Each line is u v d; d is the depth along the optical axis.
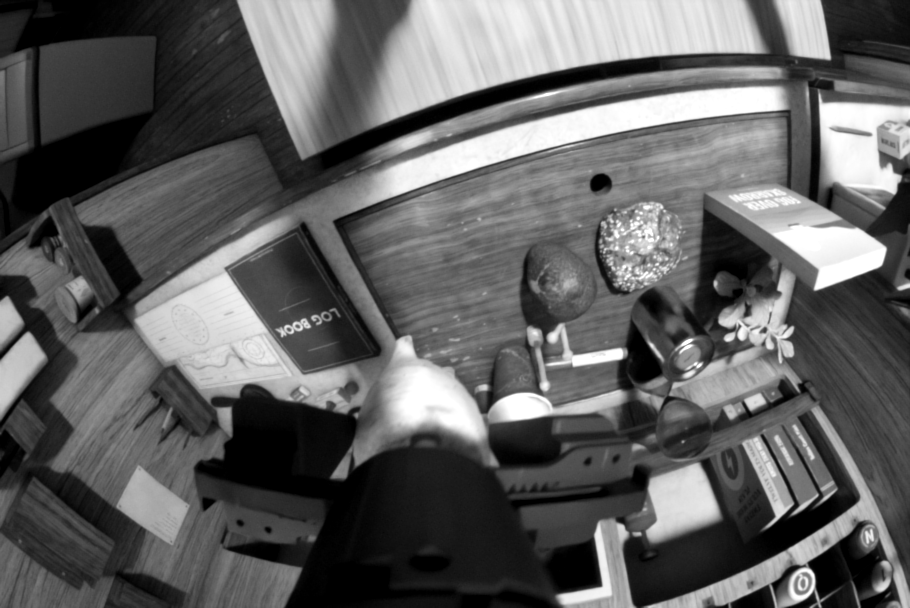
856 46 0.470
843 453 0.272
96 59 0.502
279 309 0.442
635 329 0.462
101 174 1.043
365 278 0.429
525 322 0.460
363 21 0.267
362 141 1.069
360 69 0.298
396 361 0.243
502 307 0.448
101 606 0.196
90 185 1.047
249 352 0.509
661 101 0.290
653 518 0.476
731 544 0.424
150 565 0.346
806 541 0.224
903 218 0.144
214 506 0.567
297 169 1.120
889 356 0.198
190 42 0.788
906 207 0.134
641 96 0.290
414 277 0.426
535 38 0.276
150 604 0.272
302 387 0.549
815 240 0.205
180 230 0.675
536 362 0.501
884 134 0.208
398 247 0.404
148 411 0.483
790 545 0.346
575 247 0.396
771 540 0.380
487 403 0.497
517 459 0.149
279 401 0.115
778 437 0.390
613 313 0.448
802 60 0.689
